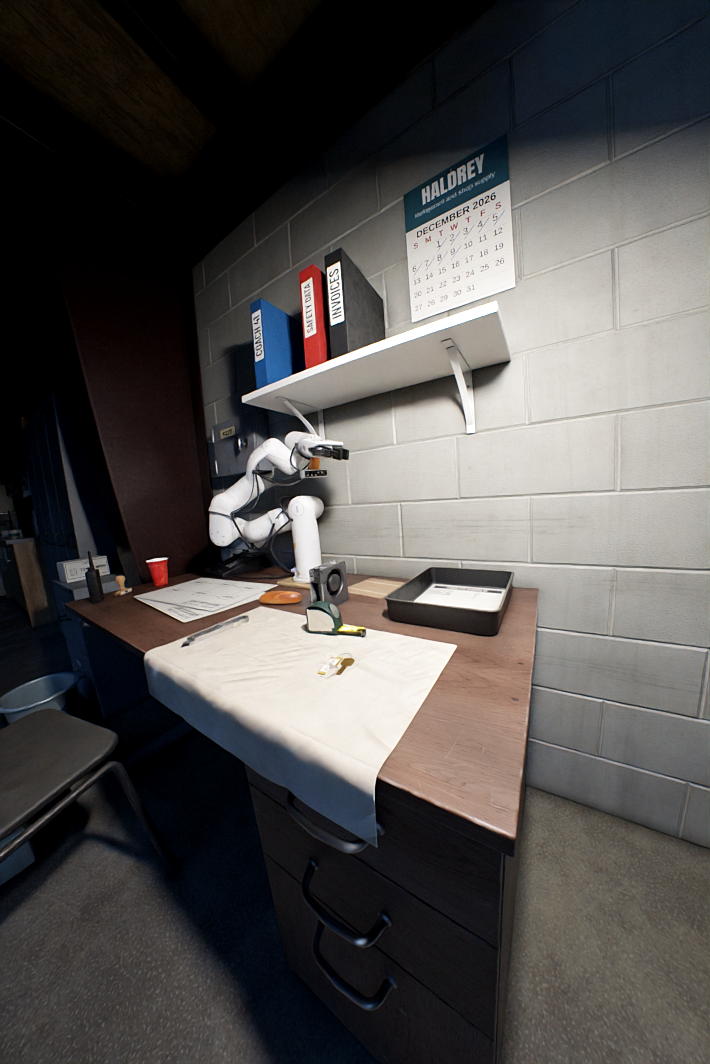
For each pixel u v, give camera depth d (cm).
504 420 81.2
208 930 61.6
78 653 141.6
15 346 235.5
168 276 142.6
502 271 74.7
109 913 64.5
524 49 64.0
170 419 147.5
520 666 46.2
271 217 112.3
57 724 71.0
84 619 83.0
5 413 340.8
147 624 73.9
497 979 27.9
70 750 62.8
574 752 83.5
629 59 55.6
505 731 33.4
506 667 46.3
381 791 29.0
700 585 64.0
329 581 78.2
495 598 76.4
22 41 80.0
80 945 58.8
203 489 162.0
